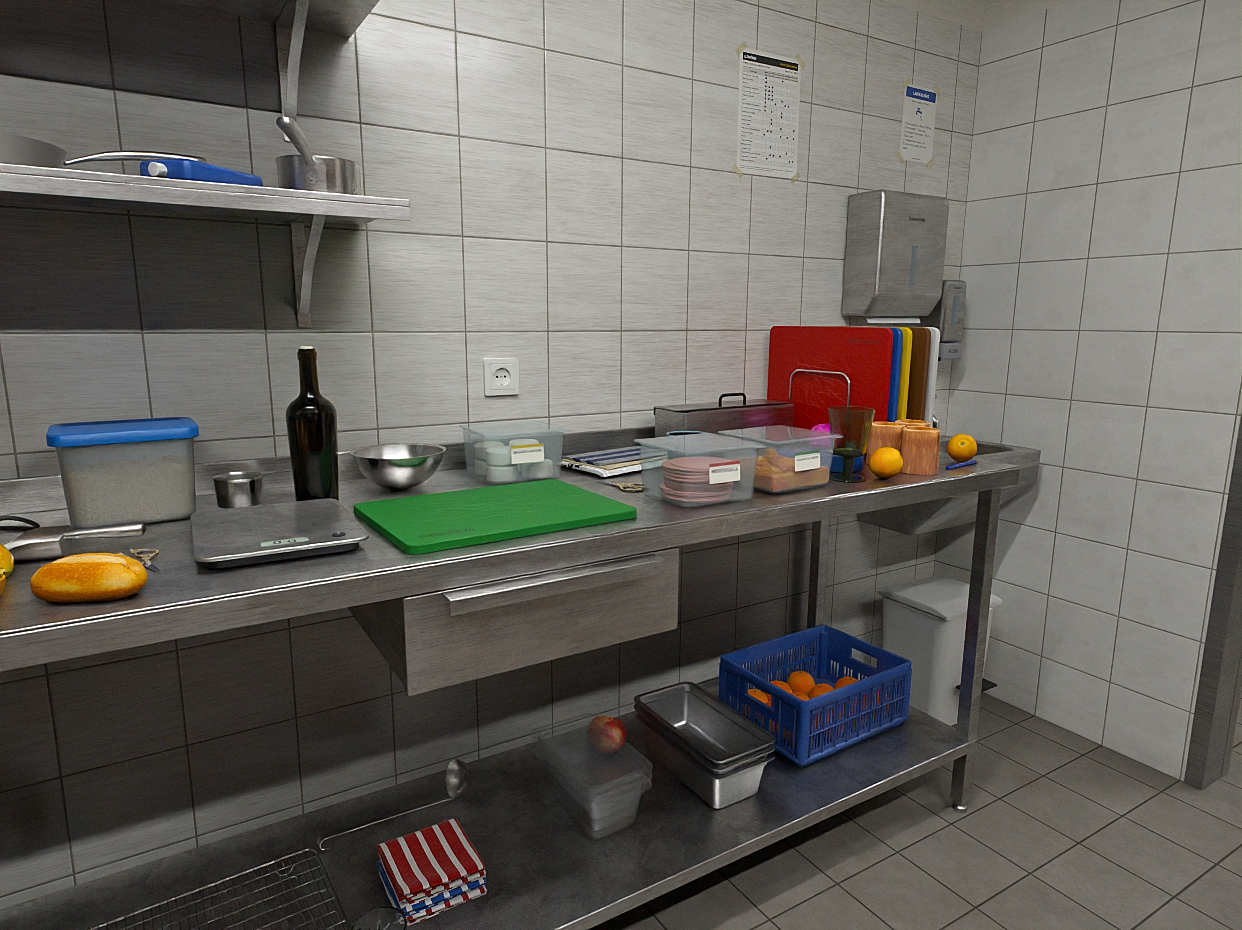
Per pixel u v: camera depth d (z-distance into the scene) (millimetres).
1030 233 2321
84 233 1311
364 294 1563
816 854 1813
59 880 1451
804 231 2150
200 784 1553
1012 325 2394
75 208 1299
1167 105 1996
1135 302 2098
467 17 1581
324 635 1633
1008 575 2483
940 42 2307
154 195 1084
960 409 2572
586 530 1227
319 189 1304
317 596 995
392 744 1755
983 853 1823
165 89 1337
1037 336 2331
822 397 1975
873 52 2174
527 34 1651
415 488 1520
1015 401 2409
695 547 2130
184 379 1422
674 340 1980
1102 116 2126
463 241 1651
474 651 1133
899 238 2163
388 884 1403
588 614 1229
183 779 1534
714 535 1333
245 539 1085
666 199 1898
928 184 2381
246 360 1470
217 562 1019
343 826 1595
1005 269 2396
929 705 2346
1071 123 2195
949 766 2172
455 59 1581
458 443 1700
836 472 1690
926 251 2231
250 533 1115
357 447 1605
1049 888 1714
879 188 2274
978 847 1843
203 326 1424
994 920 1622
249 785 1603
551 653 1204
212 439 1462
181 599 923
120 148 1318
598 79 1753
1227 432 1950
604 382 1891
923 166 2357
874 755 1862
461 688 1823
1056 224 2255
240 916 1336
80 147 1290
